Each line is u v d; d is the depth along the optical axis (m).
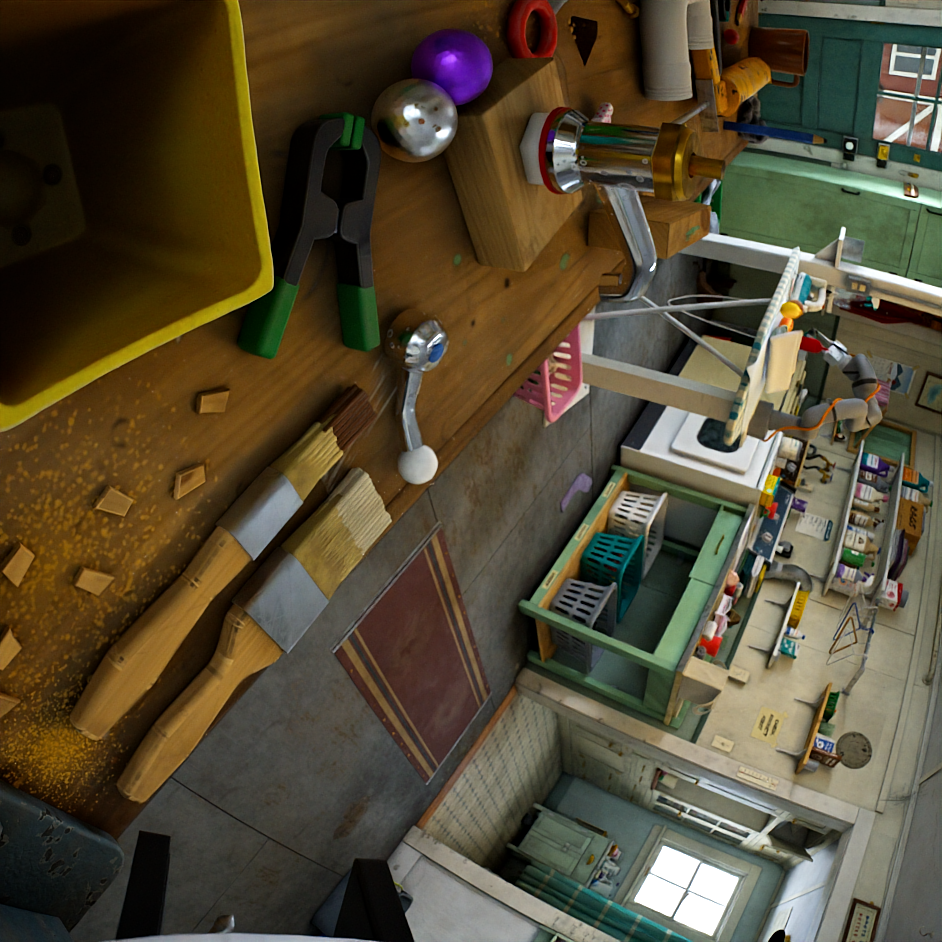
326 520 0.319
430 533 2.164
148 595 0.247
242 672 0.292
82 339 0.132
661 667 2.714
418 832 2.795
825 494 4.077
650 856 4.663
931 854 1.983
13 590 0.188
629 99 0.507
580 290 0.533
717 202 3.299
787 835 4.040
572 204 0.401
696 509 3.620
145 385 0.221
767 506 3.292
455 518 2.288
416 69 0.268
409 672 2.322
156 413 0.229
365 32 0.249
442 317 0.377
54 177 0.161
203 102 0.134
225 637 0.284
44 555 0.198
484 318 0.417
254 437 0.279
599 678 3.354
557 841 4.598
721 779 2.833
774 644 3.193
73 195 0.166
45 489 0.193
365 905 0.062
